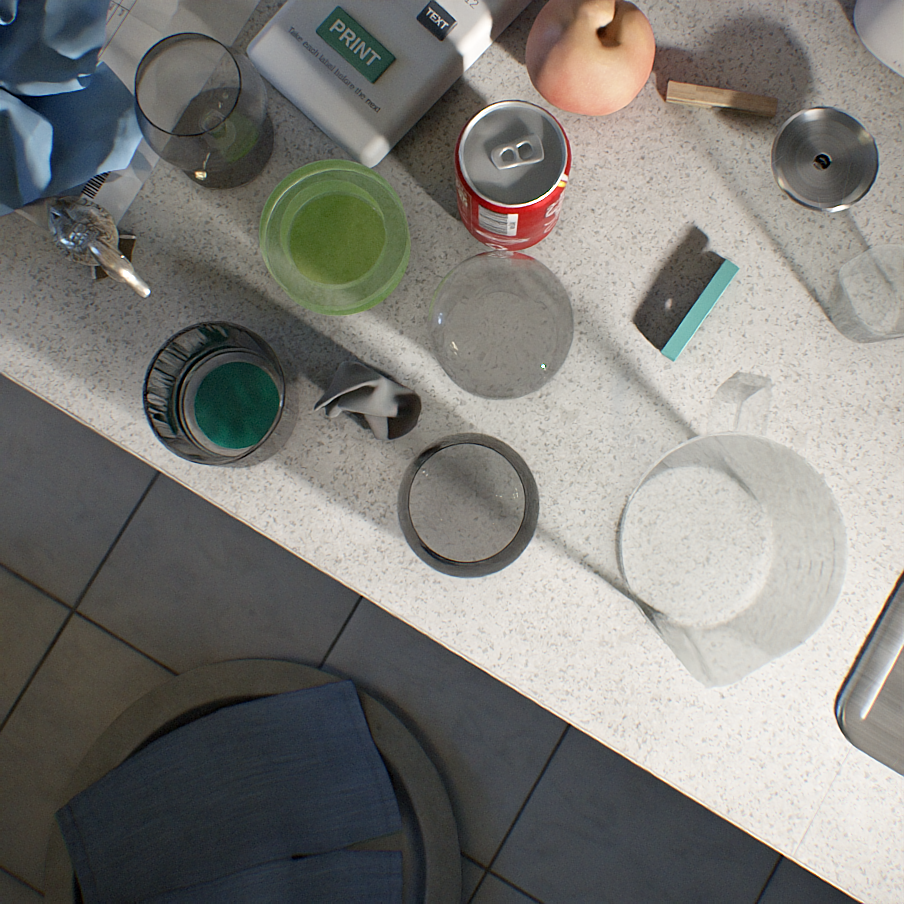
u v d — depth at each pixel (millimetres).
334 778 1725
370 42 885
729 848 1723
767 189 917
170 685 1719
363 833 1716
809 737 868
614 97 872
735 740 868
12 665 1753
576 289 907
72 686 1749
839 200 895
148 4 934
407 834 1717
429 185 917
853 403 897
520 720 1744
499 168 800
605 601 879
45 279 908
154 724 1715
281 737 1722
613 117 924
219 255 910
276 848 1681
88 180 917
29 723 1743
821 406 897
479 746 1740
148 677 1751
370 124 886
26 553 1772
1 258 910
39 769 1735
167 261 910
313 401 897
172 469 891
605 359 901
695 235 913
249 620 1761
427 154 920
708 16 934
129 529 1777
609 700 871
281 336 903
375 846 1717
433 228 913
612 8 863
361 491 889
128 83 926
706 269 909
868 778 864
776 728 869
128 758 1712
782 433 894
